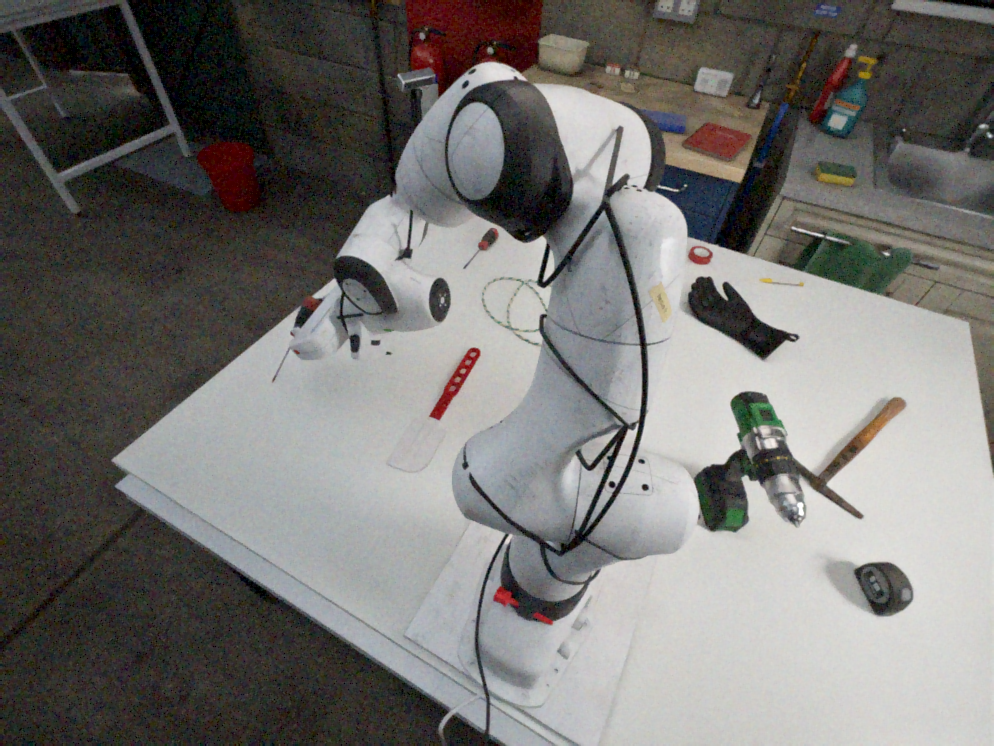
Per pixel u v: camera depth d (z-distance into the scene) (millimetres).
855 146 1587
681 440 994
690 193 1602
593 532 482
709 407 1053
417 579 796
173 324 2212
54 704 1292
